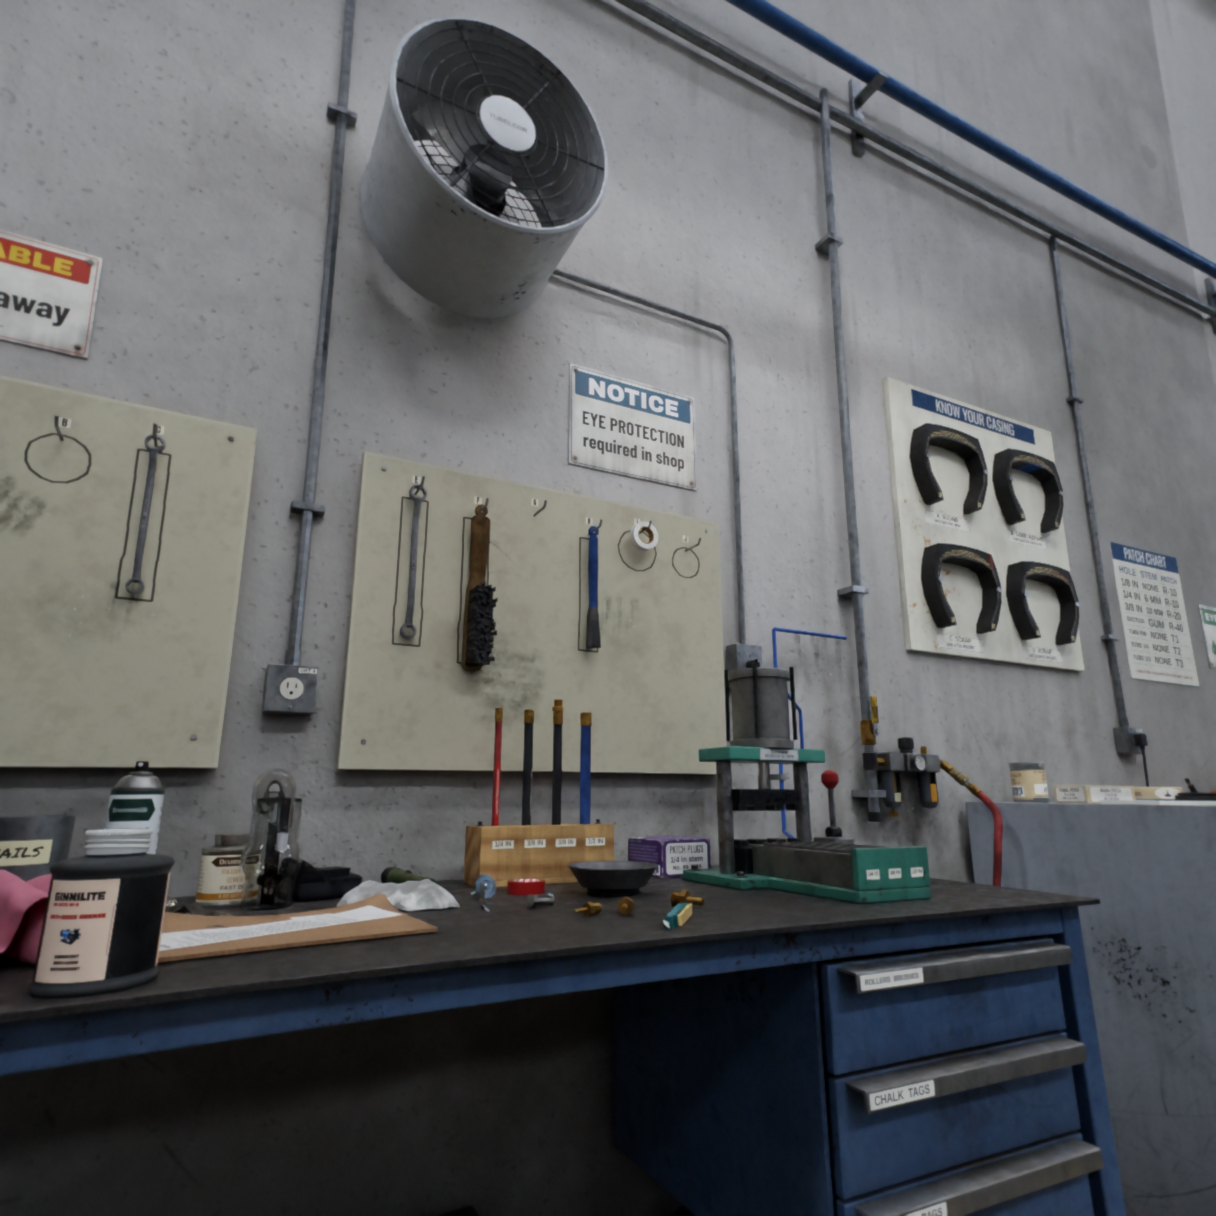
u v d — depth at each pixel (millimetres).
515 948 787
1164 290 3317
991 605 2316
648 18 2159
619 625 1702
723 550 1940
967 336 2637
